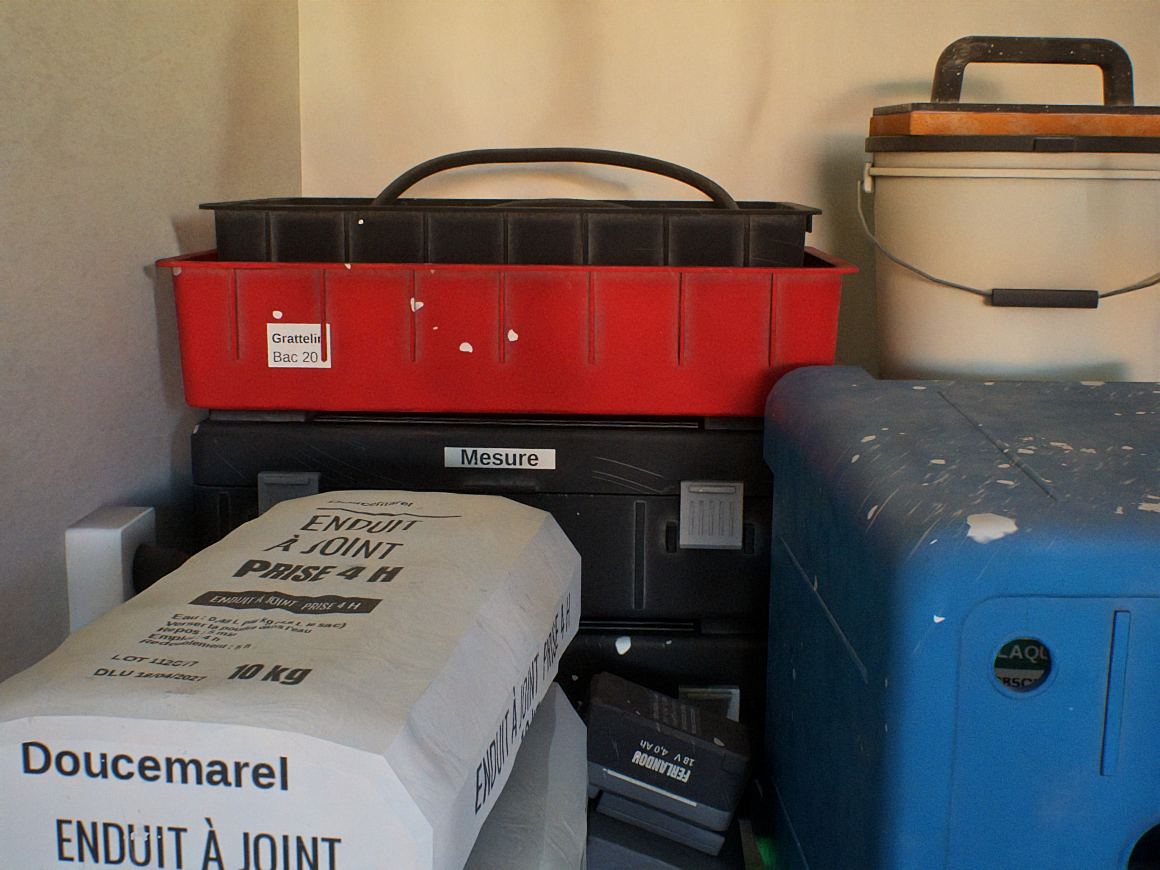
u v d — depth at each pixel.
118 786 0.585
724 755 1.107
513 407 1.245
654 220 1.236
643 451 1.254
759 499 1.255
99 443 1.171
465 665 0.687
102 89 1.164
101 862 0.592
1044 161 1.360
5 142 0.990
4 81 0.986
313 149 1.833
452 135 1.823
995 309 1.401
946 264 1.419
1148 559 0.754
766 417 1.157
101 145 1.164
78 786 0.587
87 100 1.133
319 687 0.609
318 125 1.828
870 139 1.491
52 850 0.593
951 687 0.766
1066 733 0.776
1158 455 0.906
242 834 0.582
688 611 1.275
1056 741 0.777
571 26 1.796
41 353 1.055
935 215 1.419
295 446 1.272
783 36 1.787
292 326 1.235
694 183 1.540
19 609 1.024
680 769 1.110
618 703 1.117
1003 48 1.455
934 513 0.793
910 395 1.060
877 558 0.810
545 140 1.819
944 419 0.991
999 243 1.387
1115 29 1.768
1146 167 1.374
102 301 1.172
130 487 1.243
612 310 1.225
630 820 1.122
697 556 1.266
